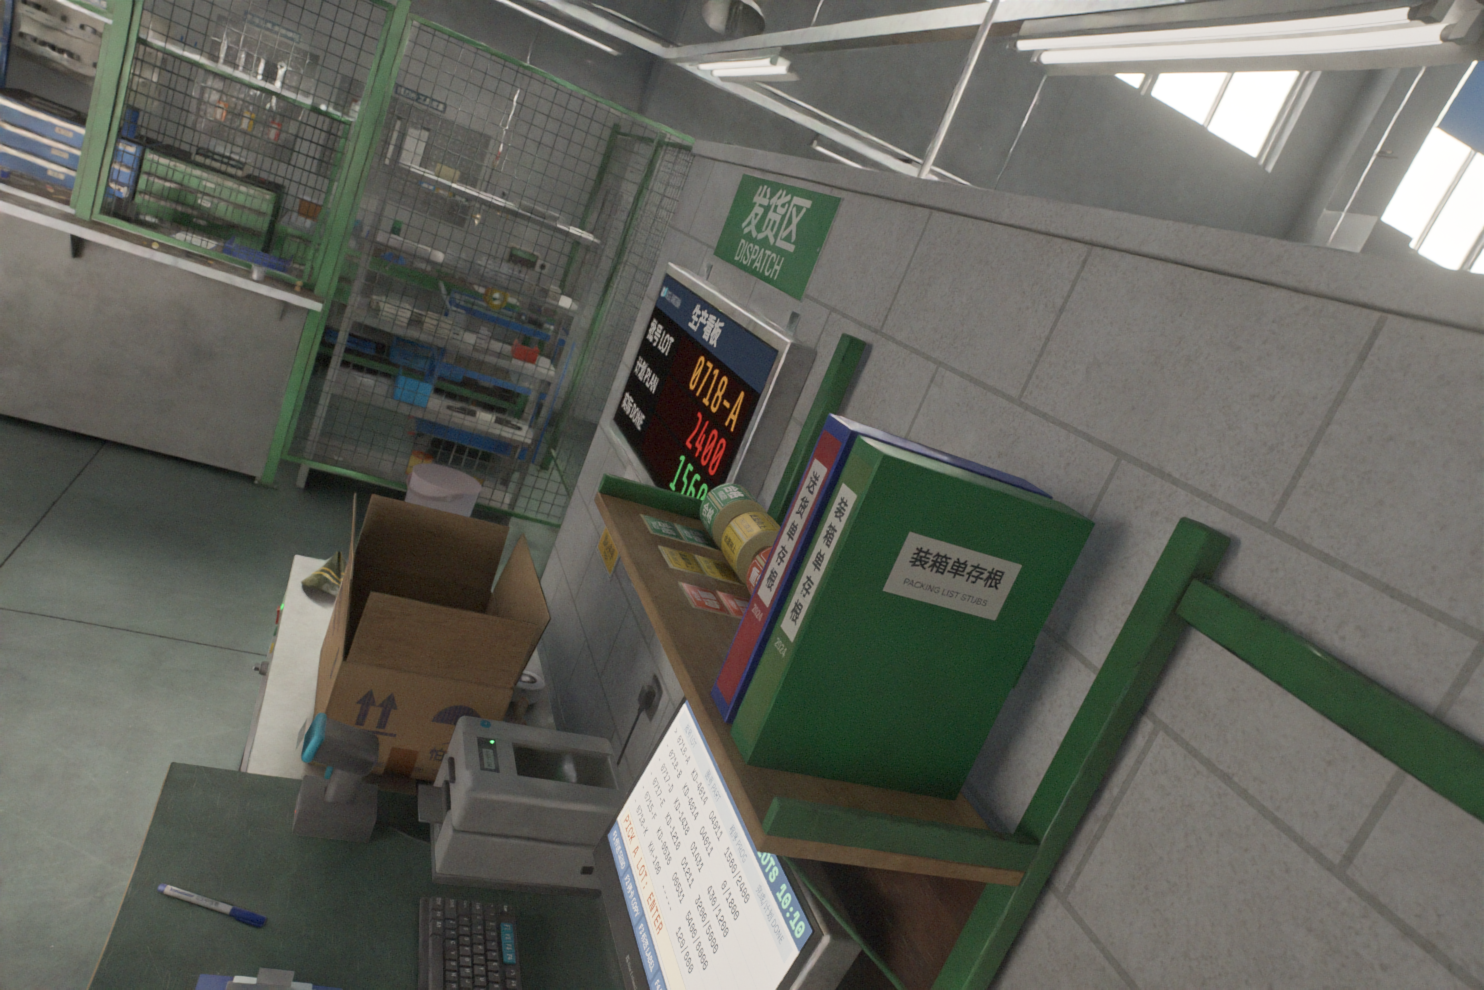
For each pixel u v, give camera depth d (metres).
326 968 1.288
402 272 6.506
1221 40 2.062
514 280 4.951
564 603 2.781
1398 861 0.713
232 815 1.473
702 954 1.187
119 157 5.869
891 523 0.889
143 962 1.200
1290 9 1.823
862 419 1.557
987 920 0.986
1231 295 0.978
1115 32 2.157
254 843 1.439
